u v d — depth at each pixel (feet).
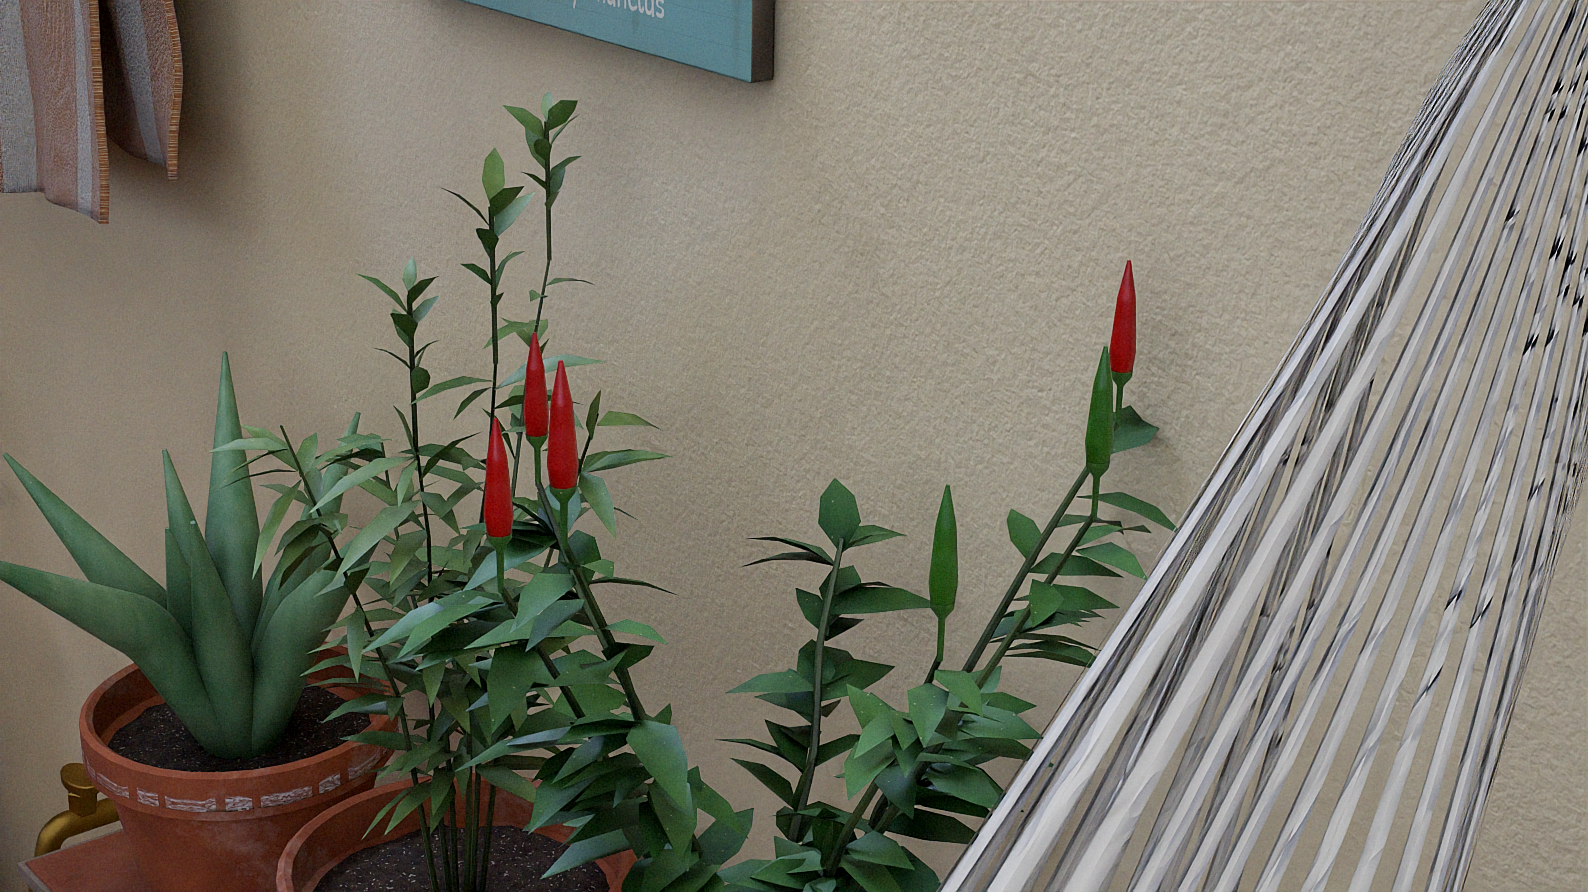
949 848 3.903
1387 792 1.804
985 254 3.520
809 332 3.895
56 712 7.250
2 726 7.697
